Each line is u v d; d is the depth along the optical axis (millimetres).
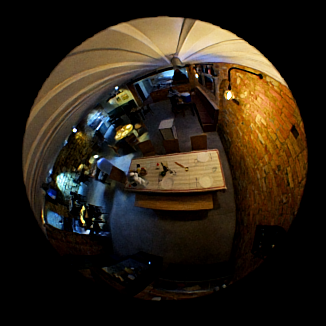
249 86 570
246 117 1014
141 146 2694
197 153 1924
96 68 204
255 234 479
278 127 336
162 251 1484
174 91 3301
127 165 3488
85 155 5014
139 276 441
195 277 450
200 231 1576
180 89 5241
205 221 1682
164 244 1607
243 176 1409
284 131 244
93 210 2038
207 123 2767
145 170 2096
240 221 1171
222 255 910
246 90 697
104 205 2784
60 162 2853
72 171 3815
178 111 4256
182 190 1608
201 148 2296
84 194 3548
